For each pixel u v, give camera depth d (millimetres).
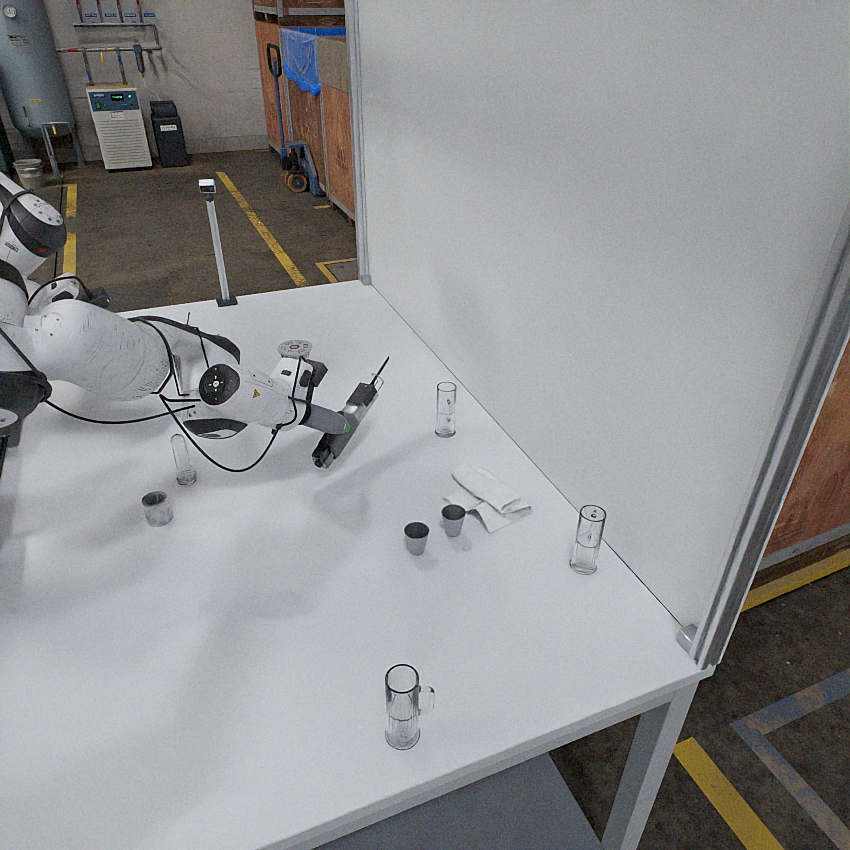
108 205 6076
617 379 1086
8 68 6366
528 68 1143
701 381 911
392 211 1922
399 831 1376
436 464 1413
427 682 970
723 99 785
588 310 1122
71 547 1197
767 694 1917
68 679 971
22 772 857
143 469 1391
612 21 931
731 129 783
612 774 1719
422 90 1562
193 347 1091
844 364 1562
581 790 1684
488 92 1283
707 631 970
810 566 2066
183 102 7646
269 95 7442
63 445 1461
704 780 1707
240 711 930
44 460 1414
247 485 1349
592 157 1031
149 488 1339
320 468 1398
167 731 904
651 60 878
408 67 1610
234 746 887
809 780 1711
